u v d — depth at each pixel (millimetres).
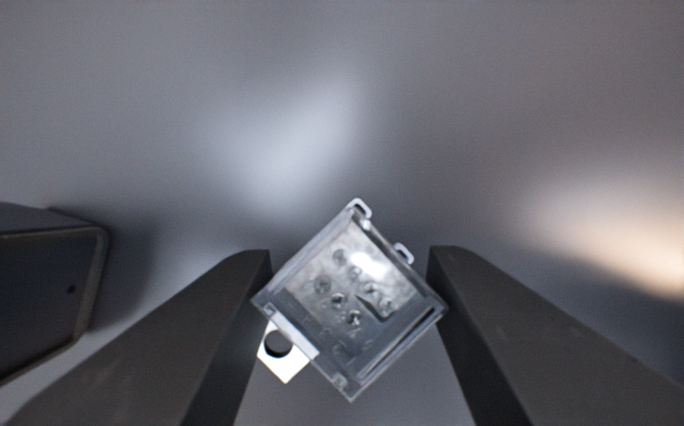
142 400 52
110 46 133
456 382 148
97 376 57
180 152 136
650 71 146
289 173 139
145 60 134
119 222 136
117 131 135
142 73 134
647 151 148
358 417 146
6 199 134
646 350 152
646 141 147
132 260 137
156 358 61
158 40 134
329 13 137
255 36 136
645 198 149
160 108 135
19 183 133
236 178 138
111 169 135
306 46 137
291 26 136
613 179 147
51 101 133
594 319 150
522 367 56
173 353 62
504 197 145
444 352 147
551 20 142
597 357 58
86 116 134
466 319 72
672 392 51
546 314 70
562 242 147
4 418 138
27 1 130
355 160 141
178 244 138
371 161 141
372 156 141
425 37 140
